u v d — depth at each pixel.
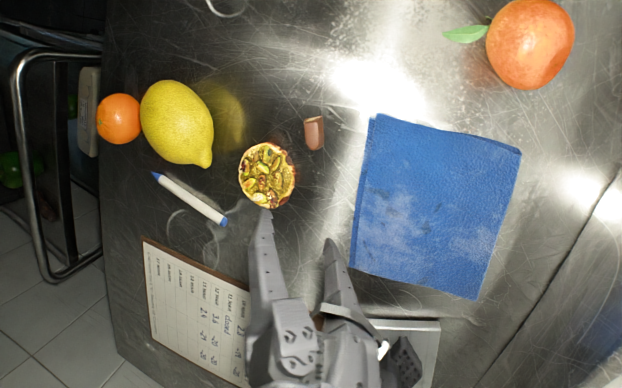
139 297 0.448
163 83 0.250
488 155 0.234
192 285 0.391
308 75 0.266
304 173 0.299
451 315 0.305
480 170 0.240
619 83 0.190
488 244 0.258
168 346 0.462
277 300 0.119
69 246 0.590
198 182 0.338
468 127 0.242
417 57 0.236
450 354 0.321
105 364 0.541
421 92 0.245
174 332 0.442
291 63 0.267
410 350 0.294
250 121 0.296
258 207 0.326
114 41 0.309
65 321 0.577
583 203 0.228
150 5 0.283
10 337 0.490
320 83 0.266
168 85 0.249
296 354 0.105
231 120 0.302
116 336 0.523
